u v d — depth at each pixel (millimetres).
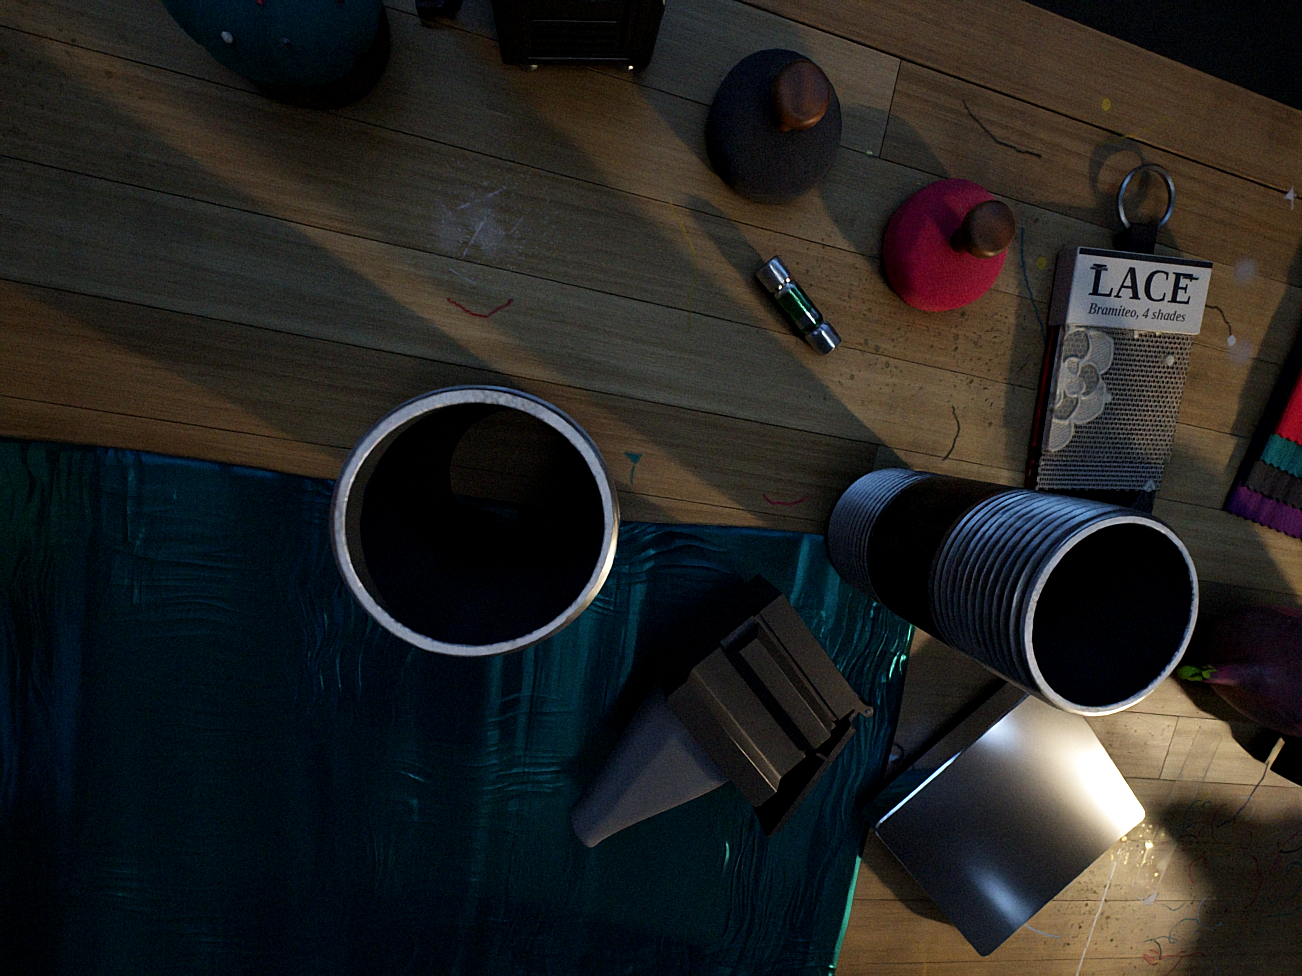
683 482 249
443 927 260
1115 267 258
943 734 290
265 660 228
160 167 197
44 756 219
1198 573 310
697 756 227
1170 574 167
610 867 272
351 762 241
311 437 219
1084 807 298
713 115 216
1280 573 321
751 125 213
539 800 259
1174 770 330
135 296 201
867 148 241
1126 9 1219
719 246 236
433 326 221
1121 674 172
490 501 234
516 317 226
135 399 206
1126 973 350
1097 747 293
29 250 194
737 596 249
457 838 255
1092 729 314
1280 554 319
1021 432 276
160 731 225
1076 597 199
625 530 247
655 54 220
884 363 257
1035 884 301
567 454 238
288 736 234
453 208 215
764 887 290
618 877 273
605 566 129
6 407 200
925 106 242
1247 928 364
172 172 198
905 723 291
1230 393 295
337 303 213
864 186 243
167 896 236
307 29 166
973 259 238
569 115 218
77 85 189
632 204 227
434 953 262
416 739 244
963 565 176
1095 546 189
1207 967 363
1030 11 244
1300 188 283
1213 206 276
